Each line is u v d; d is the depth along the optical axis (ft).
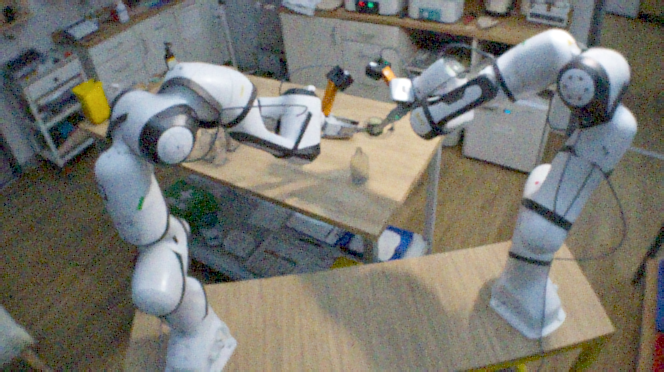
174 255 2.983
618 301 6.469
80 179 10.393
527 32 7.813
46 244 8.645
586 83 2.306
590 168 2.629
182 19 12.053
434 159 5.960
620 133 2.426
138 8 11.294
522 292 3.518
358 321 3.828
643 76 12.274
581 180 2.707
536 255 3.299
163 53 11.836
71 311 7.242
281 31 10.946
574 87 2.361
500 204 8.522
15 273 8.017
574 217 2.872
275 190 4.845
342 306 3.966
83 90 6.077
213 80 2.619
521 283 3.507
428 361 3.462
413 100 3.760
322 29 9.696
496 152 9.173
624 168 8.996
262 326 3.861
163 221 2.758
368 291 4.071
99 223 9.053
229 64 14.703
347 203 4.589
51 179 10.523
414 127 3.456
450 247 7.803
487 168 9.410
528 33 7.773
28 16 9.332
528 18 8.192
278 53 11.444
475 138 9.248
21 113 9.980
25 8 9.475
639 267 6.467
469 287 3.992
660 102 11.039
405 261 4.308
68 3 10.569
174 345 3.408
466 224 8.198
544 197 2.906
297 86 6.699
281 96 3.497
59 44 10.396
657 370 4.759
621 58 2.504
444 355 3.488
